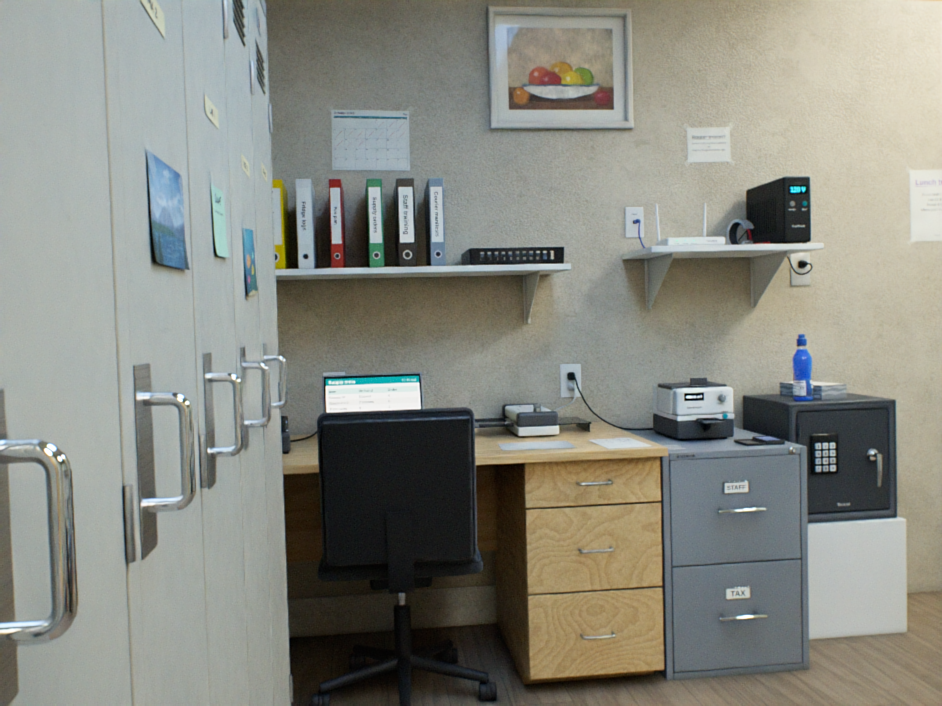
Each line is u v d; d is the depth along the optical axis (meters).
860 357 3.355
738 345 3.294
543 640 2.560
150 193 0.762
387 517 2.310
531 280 3.078
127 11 0.712
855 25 3.306
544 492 2.545
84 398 0.570
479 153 3.150
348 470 2.297
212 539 1.020
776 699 2.503
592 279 3.217
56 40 0.539
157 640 0.743
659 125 3.227
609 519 2.571
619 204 3.219
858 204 3.332
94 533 0.582
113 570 0.622
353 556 2.328
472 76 3.137
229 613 1.125
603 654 2.584
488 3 3.135
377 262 2.842
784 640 2.694
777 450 2.670
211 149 1.103
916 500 3.405
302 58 3.062
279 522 1.795
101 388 0.608
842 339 3.344
